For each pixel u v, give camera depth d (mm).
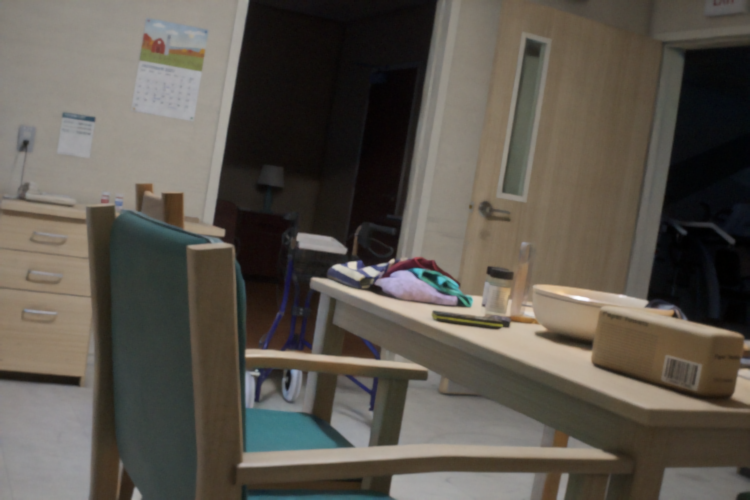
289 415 2172
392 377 1722
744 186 11590
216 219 7187
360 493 1667
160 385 1183
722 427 1301
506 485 3515
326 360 1664
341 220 9300
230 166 9514
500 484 3517
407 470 1110
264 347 3893
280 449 1878
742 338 1398
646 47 5349
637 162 5413
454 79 5063
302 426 2082
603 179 5328
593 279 5380
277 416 2133
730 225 8657
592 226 5334
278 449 1876
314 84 9764
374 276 2224
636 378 1484
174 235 1142
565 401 1462
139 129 4433
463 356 1746
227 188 9529
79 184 4351
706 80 10714
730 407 1329
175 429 1142
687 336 1398
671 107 5534
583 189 5280
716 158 11345
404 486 3319
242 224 9037
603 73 5247
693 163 11202
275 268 9221
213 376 998
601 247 5377
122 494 2104
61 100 4271
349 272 2257
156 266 1170
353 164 9203
